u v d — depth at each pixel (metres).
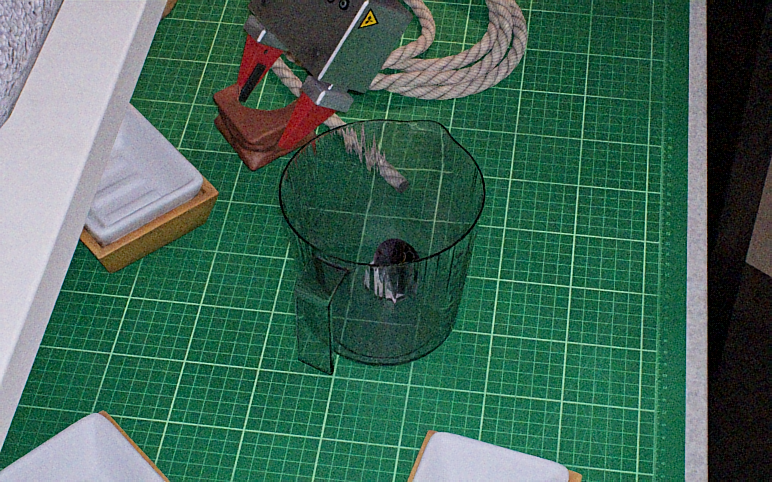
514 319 1.066
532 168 1.166
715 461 2.058
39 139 0.554
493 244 1.113
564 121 1.200
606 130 1.193
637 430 1.003
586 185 1.153
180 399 1.021
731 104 1.750
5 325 0.496
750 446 2.074
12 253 0.517
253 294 1.082
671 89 1.225
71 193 0.537
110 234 1.058
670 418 1.009
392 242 1.069
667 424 1.006
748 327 2.213
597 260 1.103
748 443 2.077
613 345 1.051
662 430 1.003
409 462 0.987
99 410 1.015
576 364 1.040
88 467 0.954
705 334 1.061
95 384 1.029
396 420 1.009
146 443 0.997
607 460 0.987
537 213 1.134
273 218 1.131
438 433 0.941
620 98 1.218
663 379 1.031
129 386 1.028
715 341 2.118
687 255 1.109
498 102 1.215
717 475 2.043
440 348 1.049
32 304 0.505
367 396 1.022
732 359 2.174
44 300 0.517
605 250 1.109
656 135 1.189
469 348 1.049
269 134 1.108
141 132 1.128
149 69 1.242
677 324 1.063
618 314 1.069
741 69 1.709
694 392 1.027
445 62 1.231
